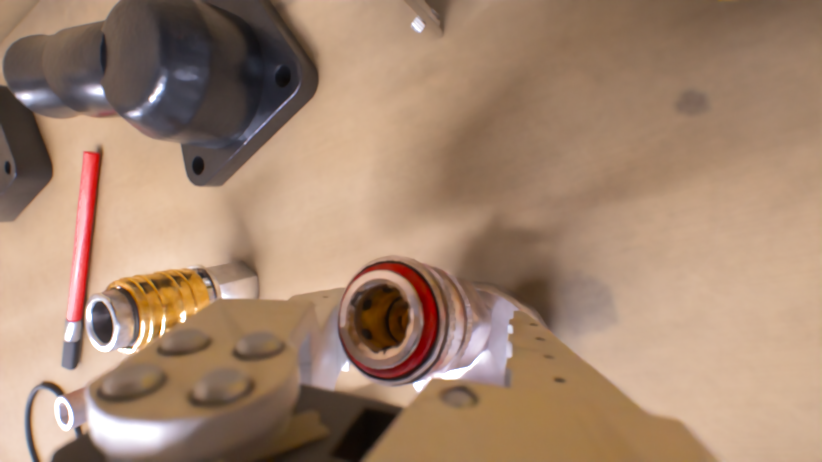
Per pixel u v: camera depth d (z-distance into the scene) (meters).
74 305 0.276
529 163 0.142
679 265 0.124
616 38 0.128
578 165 0.135
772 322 0.115
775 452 0.117
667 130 0.123
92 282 0.278
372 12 0.166
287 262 0.196
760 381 0.117
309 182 0.187
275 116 0.180
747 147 0.115
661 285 0.127
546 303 0.143
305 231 0.190
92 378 0.286
